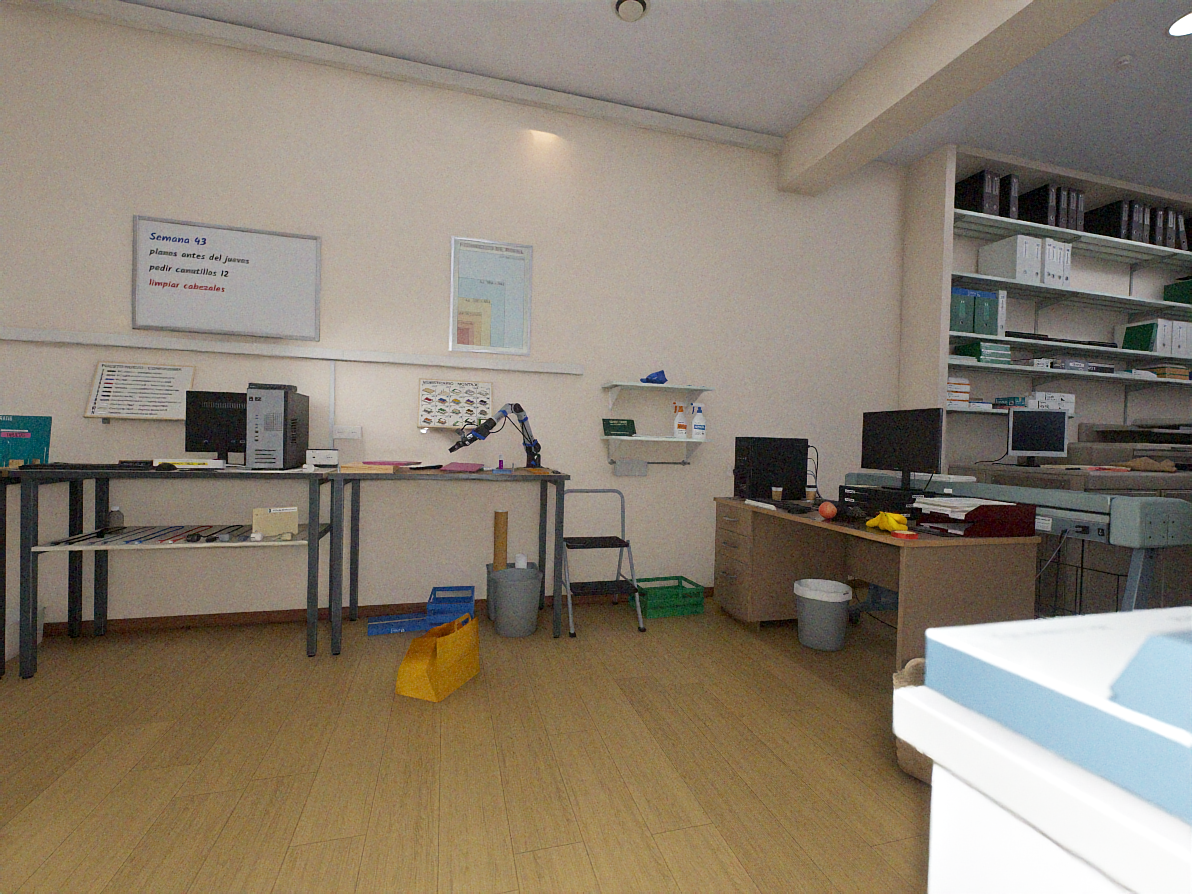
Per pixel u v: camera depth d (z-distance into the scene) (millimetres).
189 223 2910
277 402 2648
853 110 3177
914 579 2084
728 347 3830
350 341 3157
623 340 3615
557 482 2931
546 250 3459
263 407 2632
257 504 3045
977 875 396
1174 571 3255
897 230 4206
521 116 3395
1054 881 346
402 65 3142
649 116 3564
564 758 1844
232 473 2483
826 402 4065
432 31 2936
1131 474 3146
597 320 3562
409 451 3260
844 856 1437
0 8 2684
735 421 3859
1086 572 3062
